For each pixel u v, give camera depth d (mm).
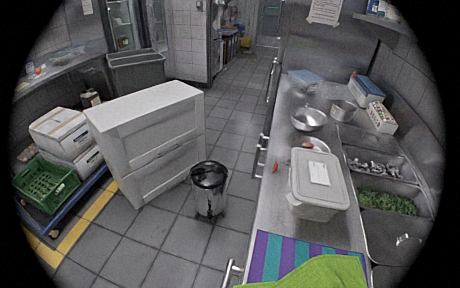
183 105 1353
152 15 2294
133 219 1419
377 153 797
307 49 1427
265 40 6477
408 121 843
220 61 4012
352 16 1198
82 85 2336
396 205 637
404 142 853
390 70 1097
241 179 1785
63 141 1219
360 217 549
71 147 1291
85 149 1416
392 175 755
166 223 1414
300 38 1394
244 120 2604
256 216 540
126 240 1288
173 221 1430
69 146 1273
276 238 490
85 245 1224
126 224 1382
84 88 2373
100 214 1425
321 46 1385
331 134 882
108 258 1178
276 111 1027
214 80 3705
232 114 2715
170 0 2637
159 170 1482
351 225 523
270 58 5236
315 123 913
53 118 1358
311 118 933
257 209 558
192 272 1161
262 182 639
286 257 452
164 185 1600
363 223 527
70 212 1408
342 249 467
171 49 3022
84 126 1363
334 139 851
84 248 1207
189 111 1433
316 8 1239
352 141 847
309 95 1220
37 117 1885
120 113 1150
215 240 1334
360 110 1104
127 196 1456
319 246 475
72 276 1048
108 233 1313
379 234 498
